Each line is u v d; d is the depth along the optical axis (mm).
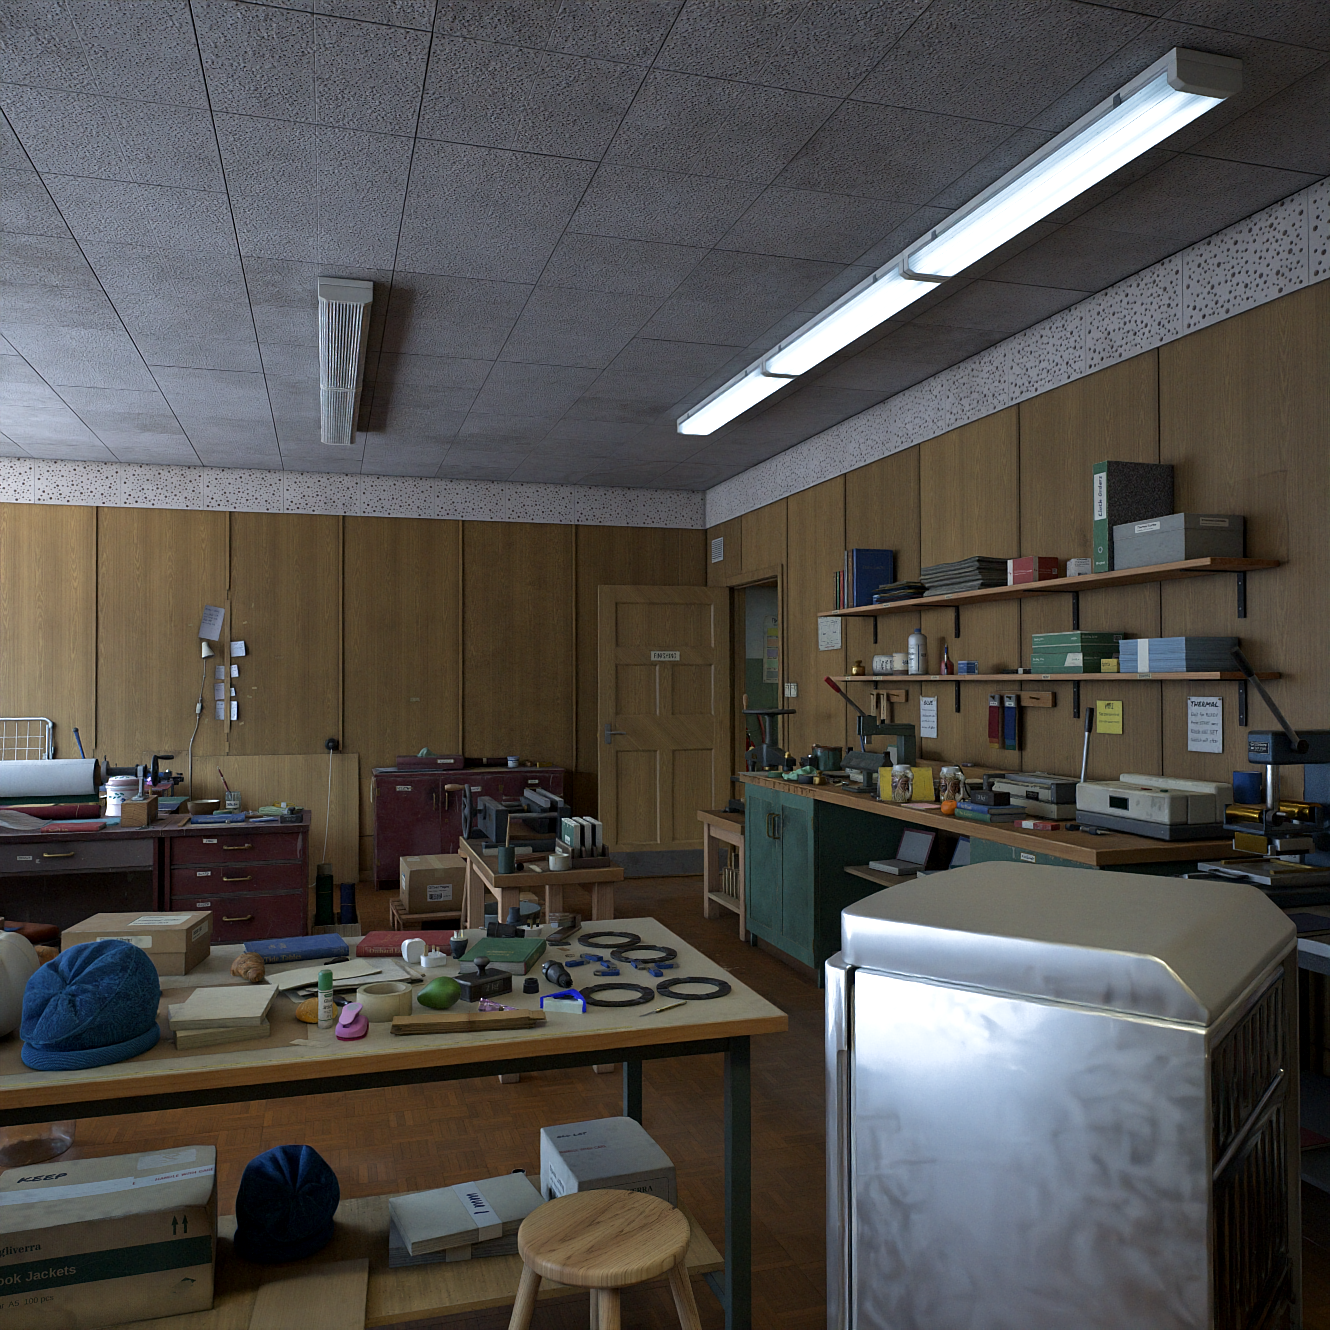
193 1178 2180
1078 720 4320
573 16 2442
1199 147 3055
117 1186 2160
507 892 3863
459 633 7989
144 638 7407
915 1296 1859
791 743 6982
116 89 2738
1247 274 3514
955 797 4262
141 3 2392
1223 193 3341
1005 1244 1766
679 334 4690
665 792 7898
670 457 7266
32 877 4758
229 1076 1799
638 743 7857
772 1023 2068
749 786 5793
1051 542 4482
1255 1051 1884
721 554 8196
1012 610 4737
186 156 3089
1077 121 2897
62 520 7278
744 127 2935
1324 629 3256
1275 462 3425
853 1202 1949
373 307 4336
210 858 4650
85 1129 3469
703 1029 2029
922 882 2255
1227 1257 1709
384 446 6901
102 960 1852
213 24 2468
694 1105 3650
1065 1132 1711
